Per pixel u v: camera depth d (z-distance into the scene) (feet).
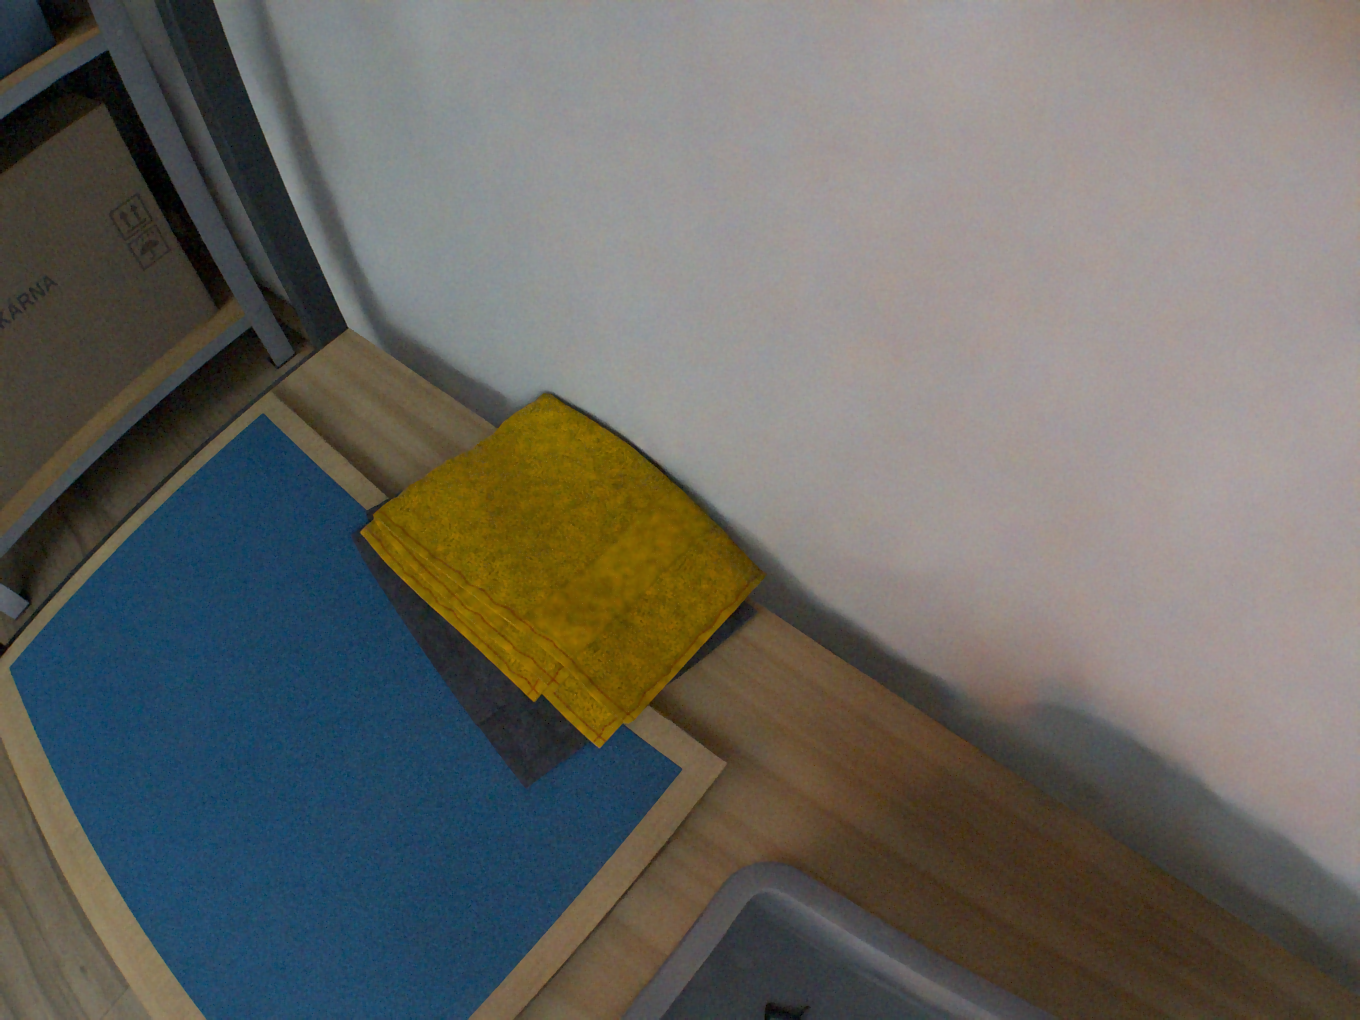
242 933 1.079
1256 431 0.623
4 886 1.580
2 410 1.849
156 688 1.350
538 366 1.705
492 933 1.124
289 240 1.692
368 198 1.614
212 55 1.164
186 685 1.360
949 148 0.660
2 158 1.511
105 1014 1.416
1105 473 0.832
